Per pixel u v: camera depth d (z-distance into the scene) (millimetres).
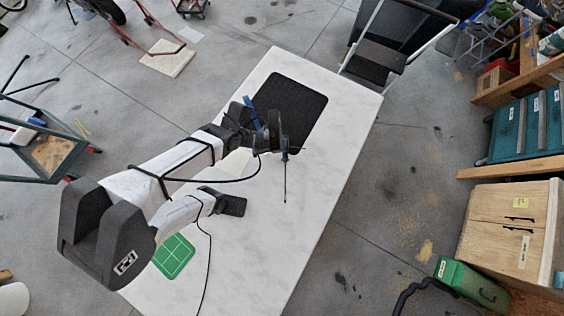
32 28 1831
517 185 956
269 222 540
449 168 1347
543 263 672
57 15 1888
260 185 574
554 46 1051
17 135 1092
